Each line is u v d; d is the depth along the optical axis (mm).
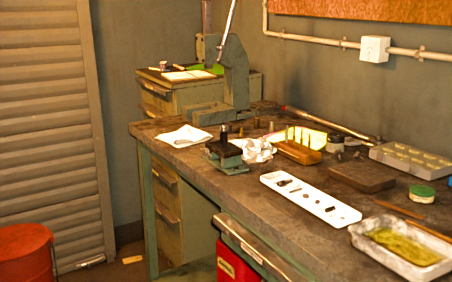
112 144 2405
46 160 2191
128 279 2313
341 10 1598
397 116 1521
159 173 2159
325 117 1816
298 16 1850
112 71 2301
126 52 2312
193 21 2459
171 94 1951
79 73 2166
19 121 2088
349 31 1633
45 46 2072
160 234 2401
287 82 1984
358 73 1631
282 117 1836
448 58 1311
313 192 1173
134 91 2389
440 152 1411
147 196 1852
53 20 2055
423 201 1120
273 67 2051
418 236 929
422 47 1397
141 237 2655
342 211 1072
